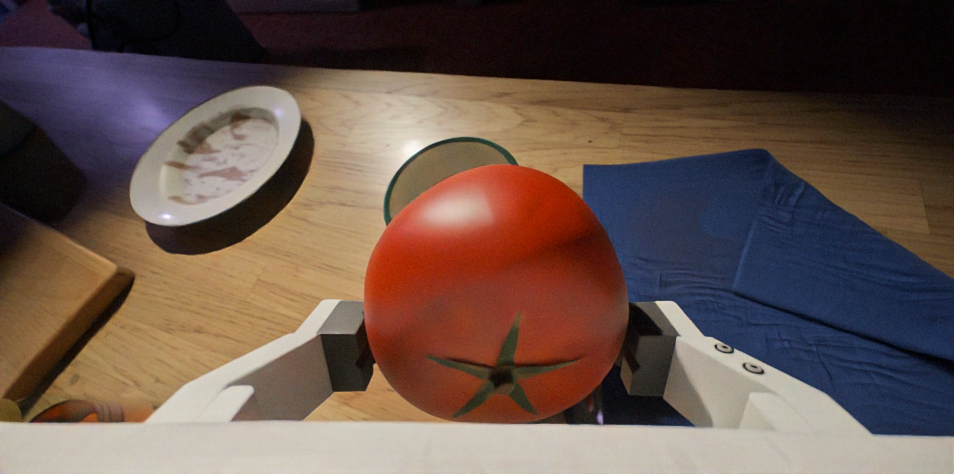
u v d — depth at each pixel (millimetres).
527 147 323
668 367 84
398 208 212
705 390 77
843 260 223
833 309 216
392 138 363
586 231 70
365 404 245
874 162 255
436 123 361
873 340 207
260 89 417
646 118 312
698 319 228
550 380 75
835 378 202
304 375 81
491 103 358
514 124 339
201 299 315
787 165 266
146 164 391
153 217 348
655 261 251
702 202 265
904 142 258
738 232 249
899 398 194
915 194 240
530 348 69
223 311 305
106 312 329
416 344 68
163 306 320
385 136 367
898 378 197
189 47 1655
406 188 218
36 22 2857
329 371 87
